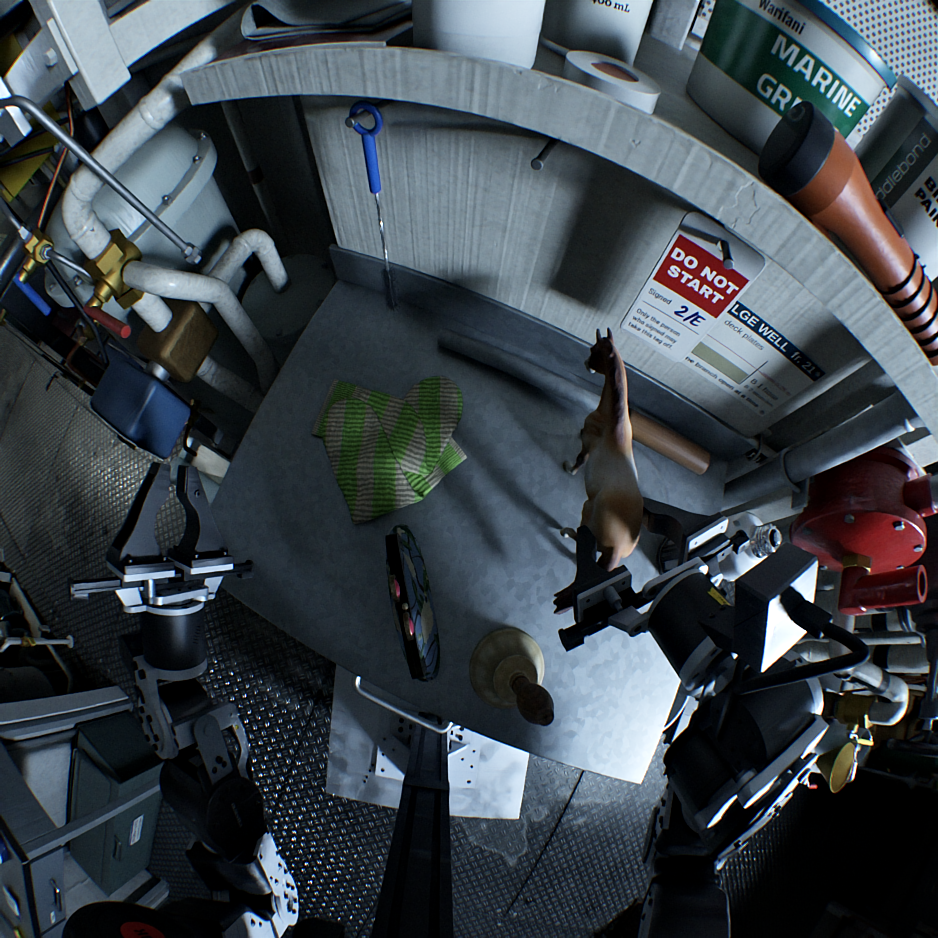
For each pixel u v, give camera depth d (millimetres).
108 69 95
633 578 401
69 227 186
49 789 566
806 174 90
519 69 107
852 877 721
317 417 436
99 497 1257
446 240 360
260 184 531
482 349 440
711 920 120
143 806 826
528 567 402
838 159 75
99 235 221
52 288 326
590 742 353
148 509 209
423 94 132
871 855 740
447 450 426
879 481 245
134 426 334
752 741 133
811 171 87
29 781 479
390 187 319
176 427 404
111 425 336
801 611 117
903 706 327
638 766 344
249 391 504
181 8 108
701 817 162
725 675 176
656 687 369
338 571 393
